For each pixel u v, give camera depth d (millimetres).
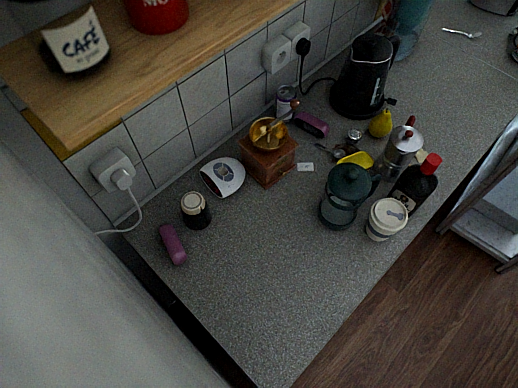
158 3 512
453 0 1532
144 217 1032
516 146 1968
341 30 1282
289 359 856
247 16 577
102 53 494
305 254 982
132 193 988
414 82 1298
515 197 1814
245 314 905
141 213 972
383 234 933
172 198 1063
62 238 284
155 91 516
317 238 1005
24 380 71
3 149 444
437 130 1192
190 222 974
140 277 1361
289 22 1024
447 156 1142
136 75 512
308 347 869
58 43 446
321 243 998
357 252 986
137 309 367
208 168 1060
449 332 1739
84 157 785
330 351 1694
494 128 1198
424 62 1348
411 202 957
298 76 1262
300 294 930
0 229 142
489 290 1838
